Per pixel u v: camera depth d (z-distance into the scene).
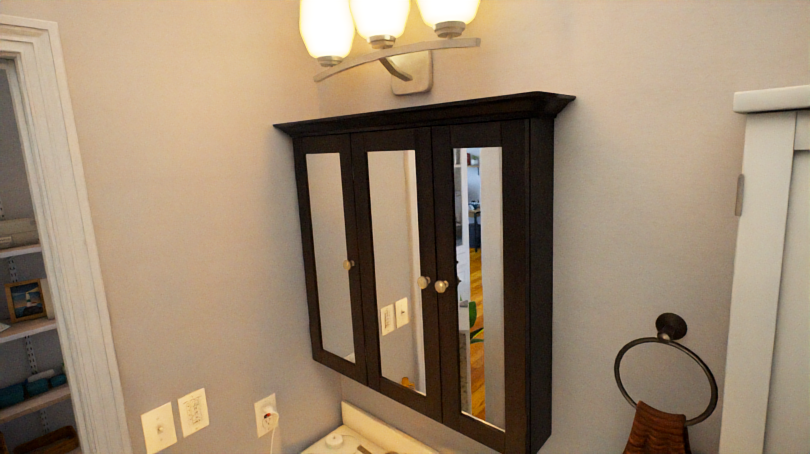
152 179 1.042
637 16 0.759
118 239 0.997
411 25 1.093
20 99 0.881
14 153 2.039
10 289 1.999
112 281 0.994
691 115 0.729
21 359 2.111
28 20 0.835
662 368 0.821
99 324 0.966
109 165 0.974
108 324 0.973
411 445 1.316
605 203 0.844
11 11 0.834
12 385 2.053
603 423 0.917
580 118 0.851
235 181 1.201
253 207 1.247
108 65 0.959
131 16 0.985
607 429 0.913
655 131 0.768
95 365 0.968
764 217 0.519
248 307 1.258
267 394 1.328
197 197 1.126
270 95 1.262
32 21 0.840
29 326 1.946
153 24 1.020
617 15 0.779
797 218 0.505
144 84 1.015
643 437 0.786
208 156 1.140
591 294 0.891
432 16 0.850
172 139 1.070
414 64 1.078
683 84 0.729
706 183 0.729
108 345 0.976
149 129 1.030
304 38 1.110
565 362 0.954
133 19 0.989
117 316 1.007
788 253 0.515
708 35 0.697
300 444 1.437
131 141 1.003
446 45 0.888
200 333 1.157
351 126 1.083
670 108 0.747
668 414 0.772
